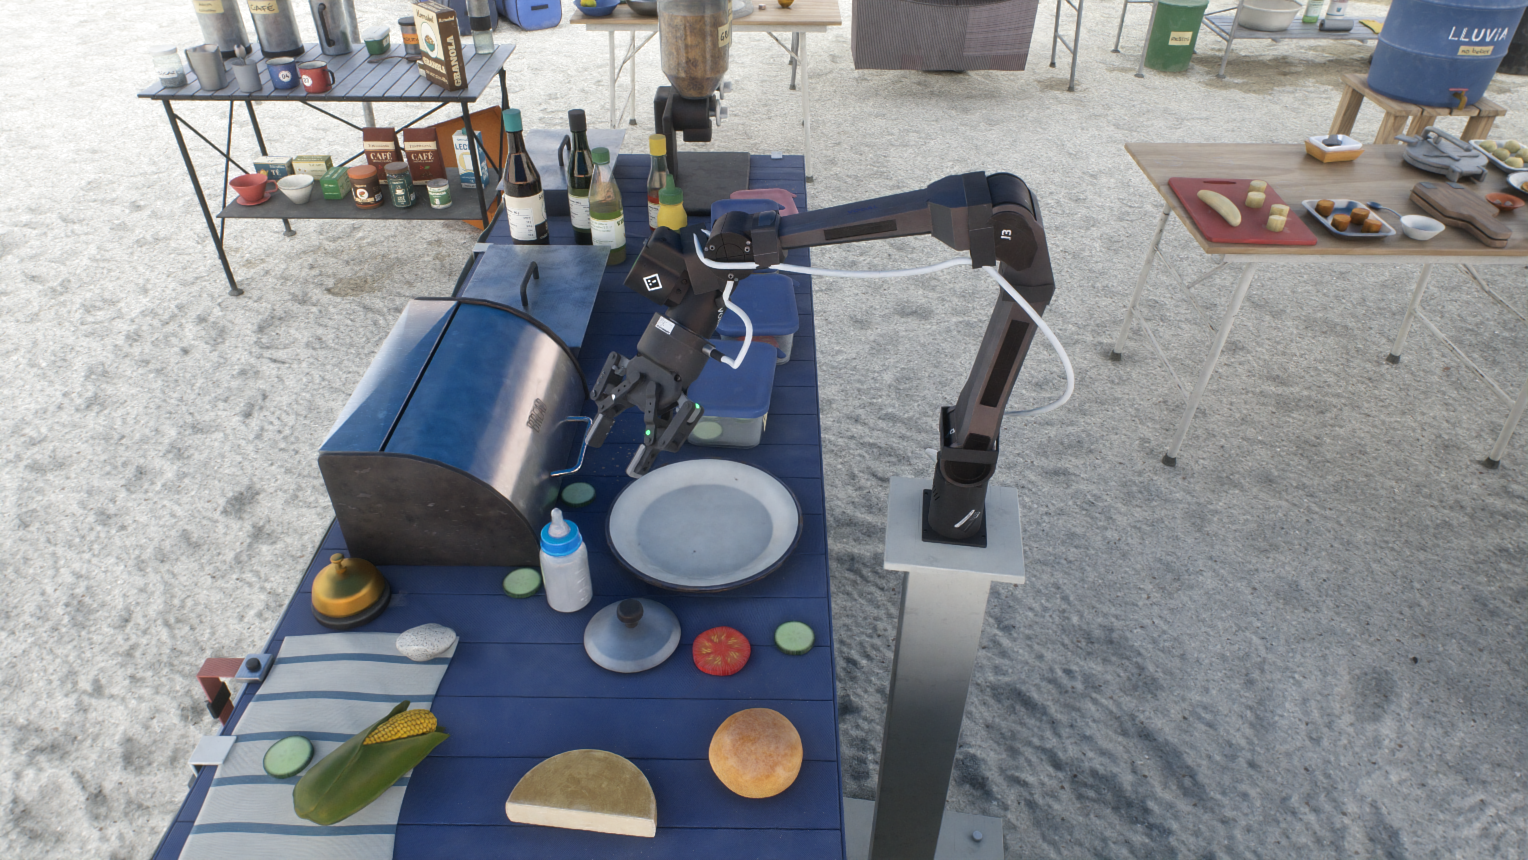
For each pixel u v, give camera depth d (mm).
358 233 4019
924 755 1408
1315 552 2528
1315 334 3402
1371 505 2677
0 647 2260
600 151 1686
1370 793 1969
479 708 1007
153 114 5161
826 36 6407
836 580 2442
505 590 1133
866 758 2031
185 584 2423
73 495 2692
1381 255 2374
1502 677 2205
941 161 4671
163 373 3180
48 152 4724
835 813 913
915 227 954
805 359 1543
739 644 1068
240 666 1039
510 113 1663
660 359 1027
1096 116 5186
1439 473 2789
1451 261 2382
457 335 1284
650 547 1188
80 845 1871
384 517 1124
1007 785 1981
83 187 4388
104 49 6114
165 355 3268
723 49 1821
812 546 1202
